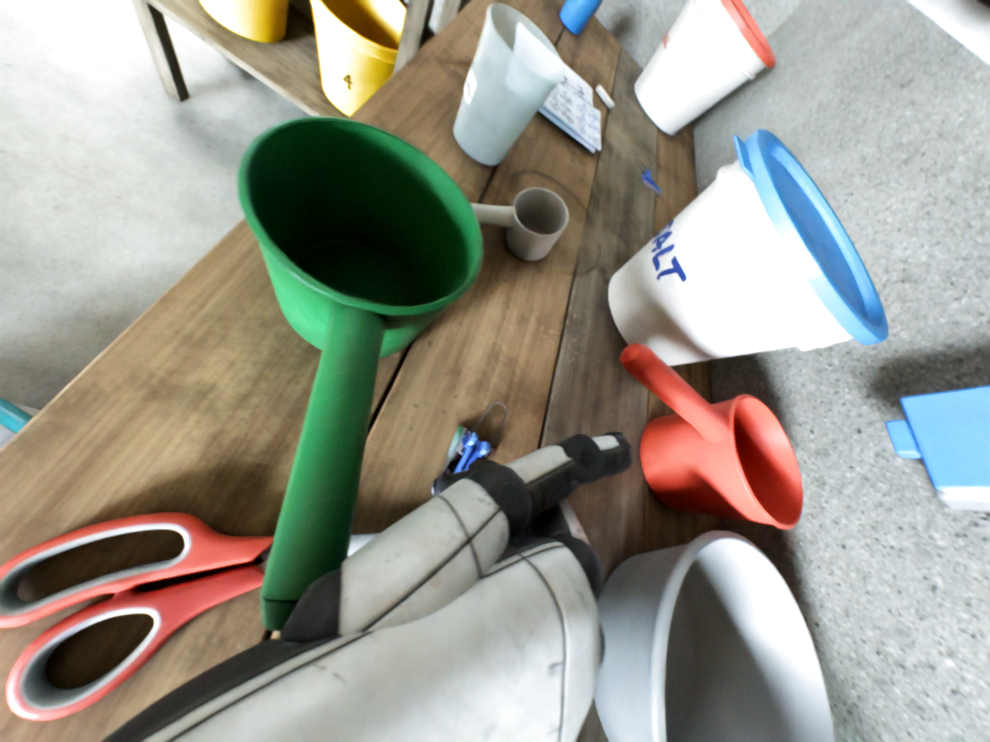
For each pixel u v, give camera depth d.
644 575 0.252
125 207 0.888
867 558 0.300
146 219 0.904
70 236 0.813
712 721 0.282
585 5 0.637
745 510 0.283
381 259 0.278
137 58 1.025
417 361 0.269
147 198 0.920
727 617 0.309
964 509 0.266
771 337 0.312
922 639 0.258
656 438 0.354
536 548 0.113
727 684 0.294
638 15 0.851
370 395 0.145
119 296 0.824
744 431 0.365
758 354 0.473
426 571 0.092
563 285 0.398
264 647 0.081
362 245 0.272
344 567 0.096
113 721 0.142
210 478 0.182
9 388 0.689
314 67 0.993
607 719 0.228
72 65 0.931
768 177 0.254
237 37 0.892
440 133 0.372
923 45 0.475
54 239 0.797
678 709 0.285
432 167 0.205
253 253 0.231
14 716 0.131
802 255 0.243
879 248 0.405
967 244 0.340
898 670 0.261
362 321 0.149
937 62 0.448
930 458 0.264
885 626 0.275
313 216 0.225
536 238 0.323
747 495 0.271
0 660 0.133
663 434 0.349
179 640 0.158
